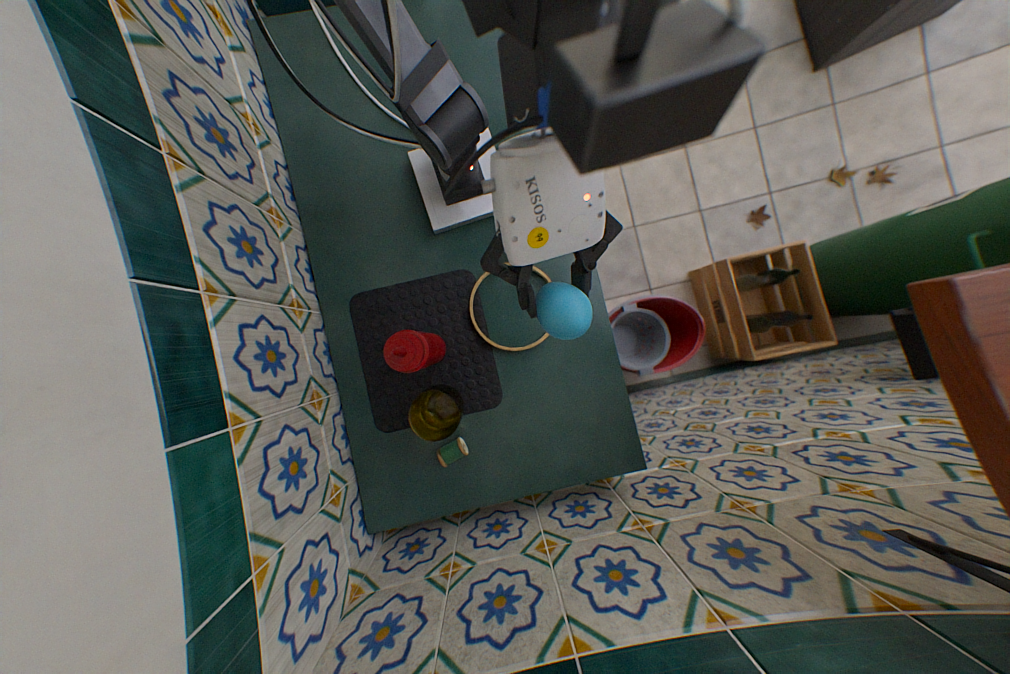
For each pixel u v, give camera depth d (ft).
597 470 1.735
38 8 0.930
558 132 0.496
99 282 0.839
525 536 1.644
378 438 1.752
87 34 1.011
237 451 1.078
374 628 1.320
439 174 1.729
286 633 1.136
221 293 1.165
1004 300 0.742
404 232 1.791
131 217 0.943
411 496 1.739
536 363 1.758
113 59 1.053
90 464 0.749
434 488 1.739
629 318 3.788
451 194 0.860
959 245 3.073
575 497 1.897
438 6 1.834
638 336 3.970
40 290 0.747
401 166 1.805
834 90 4.600
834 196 4.549
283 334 1.435
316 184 1.805
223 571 0.961
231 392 1.102
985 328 0.740
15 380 0.686
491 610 1.257
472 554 1.603
